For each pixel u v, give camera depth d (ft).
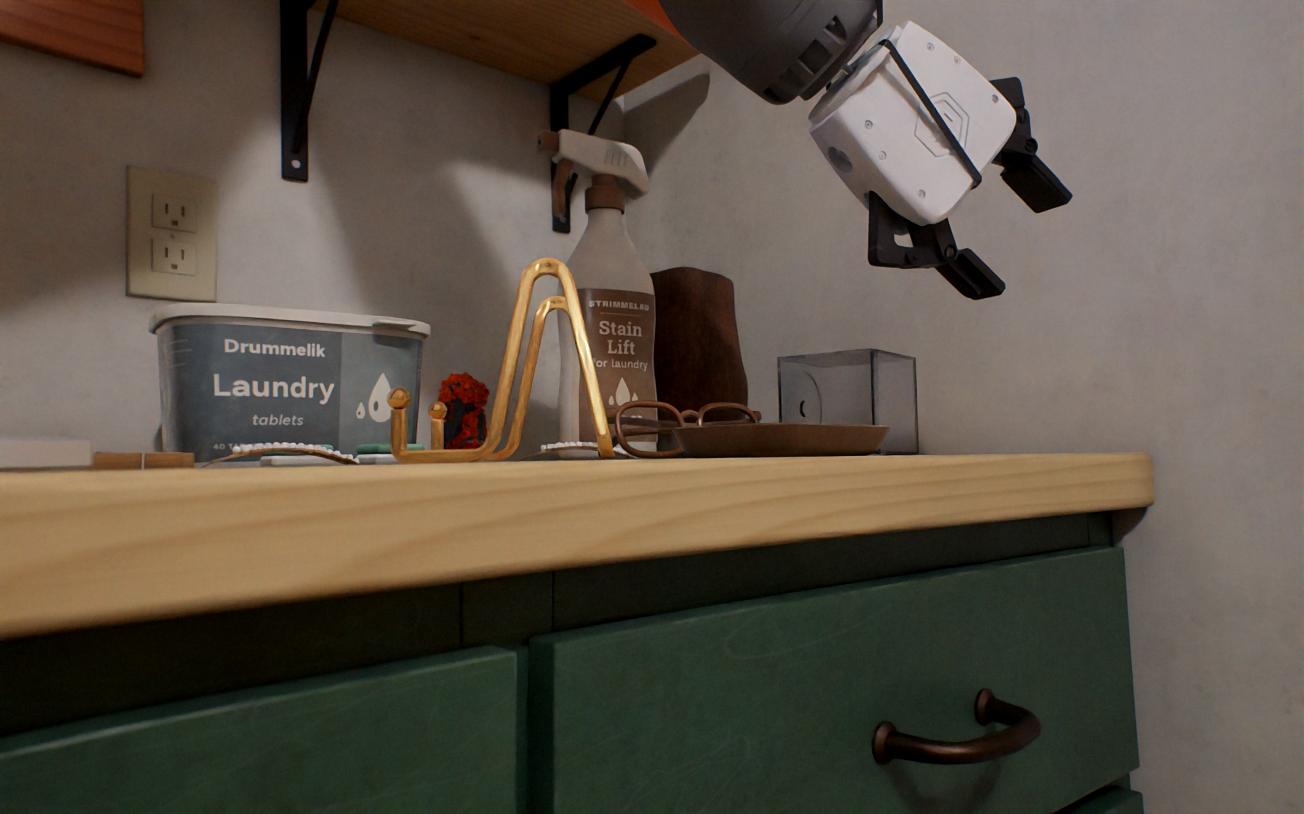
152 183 2.656
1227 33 2.137
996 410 2.521
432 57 3.291
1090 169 2.353
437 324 3.227
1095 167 2.343
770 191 3.200
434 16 3.057
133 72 2.626
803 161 3.088
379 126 3.138
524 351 3.458
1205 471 2.129
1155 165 2.235
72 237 2.538
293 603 0.962
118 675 0.859
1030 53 2.488
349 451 2.222
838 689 1.441
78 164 2.560
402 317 3.142
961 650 1.678
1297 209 2.019
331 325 2.200
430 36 3.195
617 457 2.370
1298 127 2.027
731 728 1.281
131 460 1.643
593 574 1.218
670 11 1.771
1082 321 2.352
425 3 2.973
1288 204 2.031
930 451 2.673
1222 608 2.097
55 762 0.775
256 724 0.873
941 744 1.445
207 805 0.843
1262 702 2.040
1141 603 2.225
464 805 1.007
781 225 3.154
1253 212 2.078
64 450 0.961
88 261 2.557
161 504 0.792
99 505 0.764
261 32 2.905
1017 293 2.487
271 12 2.930
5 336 2.430
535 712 1.122
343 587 0.892
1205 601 2.123
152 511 0.788
